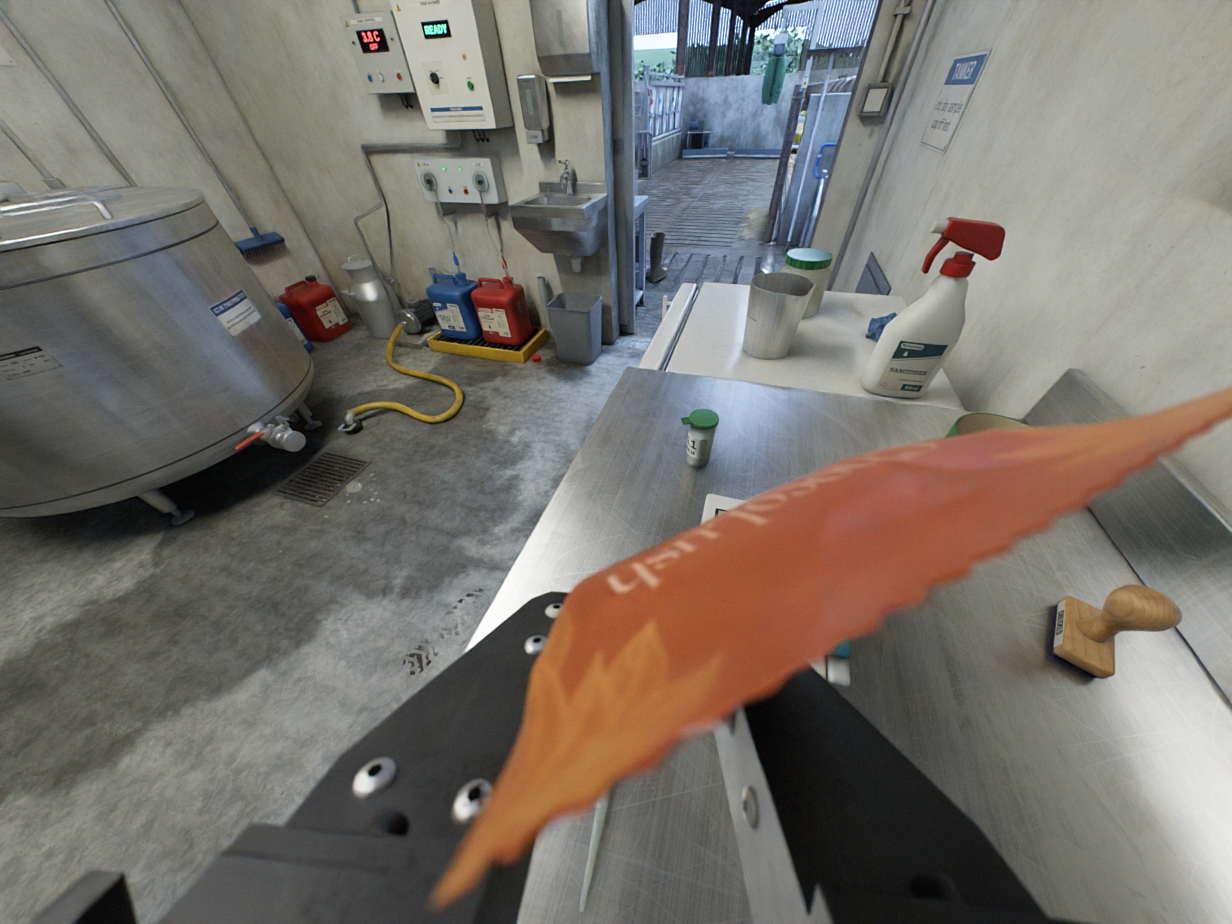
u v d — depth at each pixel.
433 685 0.082
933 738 0.274
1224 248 0.353
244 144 2.350
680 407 0.573
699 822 0.247
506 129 1.952
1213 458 0.331
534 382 2.305
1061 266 0.533
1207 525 0.316
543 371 2.395
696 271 3.650
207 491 1.726
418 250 2.581
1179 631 0.320
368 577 1.384
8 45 1.595
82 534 1.570
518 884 0.063
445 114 1.841
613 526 0.418
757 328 0.729
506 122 1.877
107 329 1.150
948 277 0.535
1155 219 0.419
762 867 0.065
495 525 1.535
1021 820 0.243
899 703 0.290
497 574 1.376
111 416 1.221
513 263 2.438
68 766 1.010
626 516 0.428
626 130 1.943
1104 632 0.295
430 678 1.134
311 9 1.860
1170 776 0.256
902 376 0.625
